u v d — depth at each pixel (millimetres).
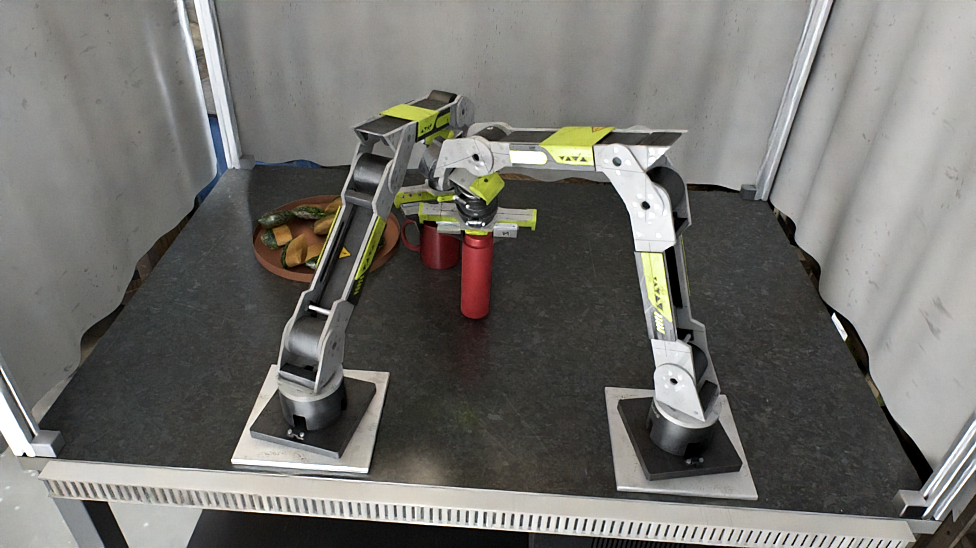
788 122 1519
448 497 948
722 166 1662
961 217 964
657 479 967
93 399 1062
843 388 1142
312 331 954
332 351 969
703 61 1501
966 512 971
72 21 1092
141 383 1093
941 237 1006
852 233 1245
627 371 1155
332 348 974
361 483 961
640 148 800
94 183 1166
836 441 1049
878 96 1237
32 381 1038
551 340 1211
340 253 1031
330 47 1529
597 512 937
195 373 1115
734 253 1453
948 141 1030
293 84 1603
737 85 1541
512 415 1068
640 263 876
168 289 1286
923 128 1082
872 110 1254
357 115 1628
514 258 1408
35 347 1029
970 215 947
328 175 1660
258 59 1546
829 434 1060
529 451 1013
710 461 980
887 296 1165
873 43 1235
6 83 943
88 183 1144
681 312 945
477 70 1532
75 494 968
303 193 1587
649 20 1467
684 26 1456
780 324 1270
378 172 1002
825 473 1000
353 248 1030
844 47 1363
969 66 995
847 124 1315
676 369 924
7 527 1819
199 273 1329
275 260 1370
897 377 1090
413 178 1663
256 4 1479
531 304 1290
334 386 977
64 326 1081
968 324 945
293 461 971
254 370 1125
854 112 1295
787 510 947
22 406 939
